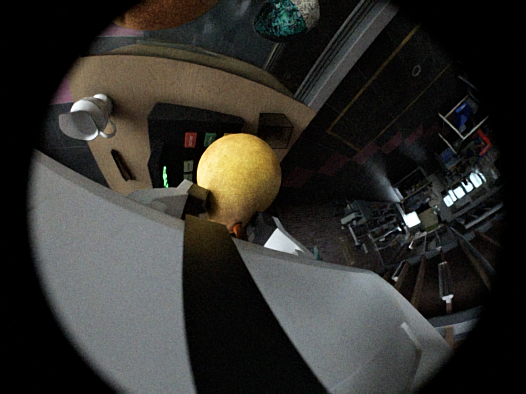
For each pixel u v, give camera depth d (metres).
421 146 2.385
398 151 2.391
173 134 0.267
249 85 0.285
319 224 3.502
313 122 1.466
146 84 0.199
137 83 0.187
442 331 0.620
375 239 4.252
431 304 1.217
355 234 4.103
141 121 0.265
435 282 1.645
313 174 2.457
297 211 3.369
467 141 1.108
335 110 1.354
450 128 1.600
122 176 0.370
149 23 0.081
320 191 3.161
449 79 0.783
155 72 0.187
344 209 4.468
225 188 0.076
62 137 0.545
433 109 1.358
